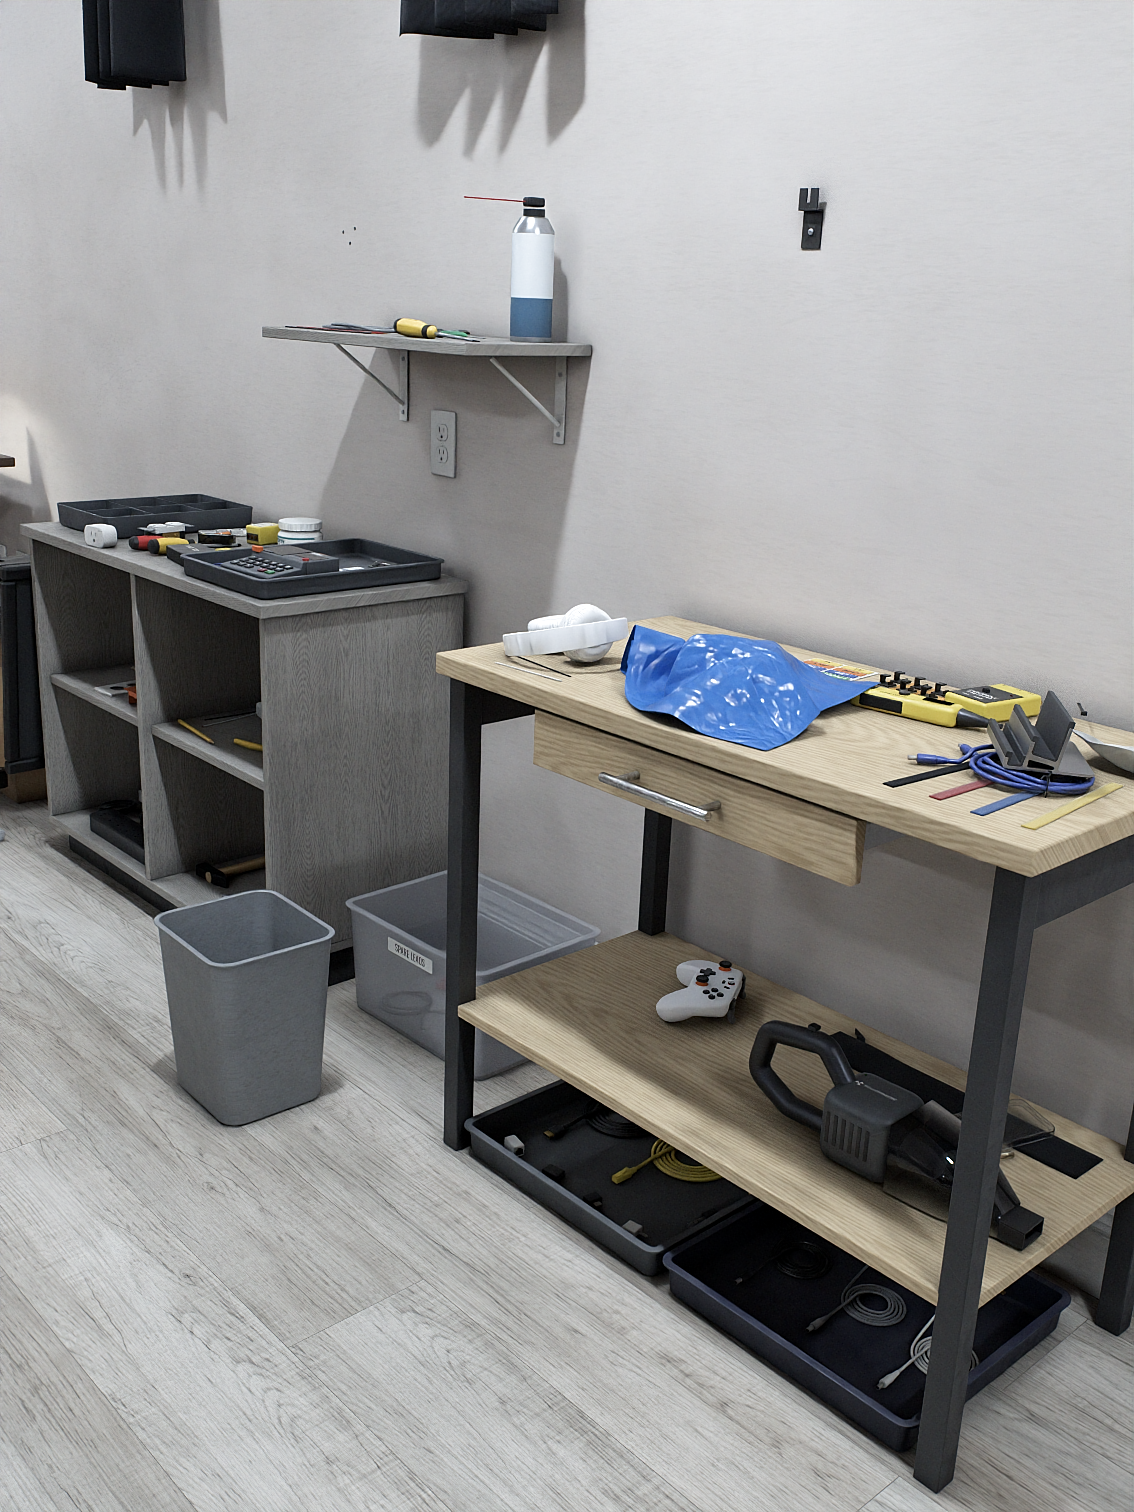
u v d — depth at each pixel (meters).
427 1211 2.012
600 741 1.742
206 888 2.828
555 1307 1.832
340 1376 1.702
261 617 2.336
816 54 1.896
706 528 2.183
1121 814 1.428
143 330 3.372
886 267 1.874
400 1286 1.859
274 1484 1.545
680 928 2.378
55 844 3.251
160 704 2.772
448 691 2.649
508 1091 2.323
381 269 2.663
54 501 3.904
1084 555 1.741
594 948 2.282
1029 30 1.678
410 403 2.669
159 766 2.804
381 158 2.606
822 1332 1.803
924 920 2.010
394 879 2.674
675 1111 1.834
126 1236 1.934
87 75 3.015
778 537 2.083
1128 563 1.702
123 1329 1.763
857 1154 1.694
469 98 2.406
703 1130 1.794
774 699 1.655
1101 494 1.712
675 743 1.642
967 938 1.962
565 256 2.304
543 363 2.385
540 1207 2.032
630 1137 2.201
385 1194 2.046
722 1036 2.025
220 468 3.221
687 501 2.202
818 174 1.926
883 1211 1.648
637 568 2.306
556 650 1.860
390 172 2.594
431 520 2.683
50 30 3.454
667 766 1.664
